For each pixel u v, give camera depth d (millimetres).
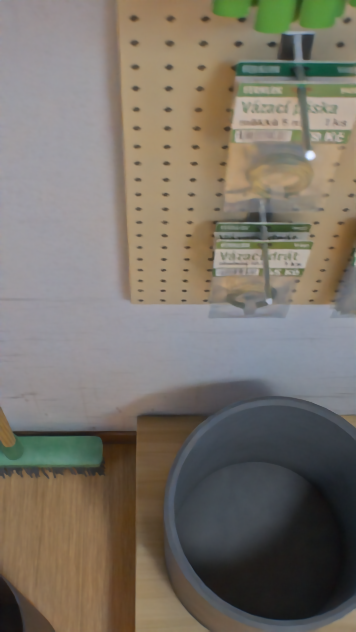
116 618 1472
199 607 1170
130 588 1493
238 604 1321
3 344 1189
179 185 802
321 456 1285
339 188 809
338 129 656
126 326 1139
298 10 499
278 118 643
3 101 725
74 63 684
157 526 1379
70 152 791
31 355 1225
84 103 729
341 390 1369
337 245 906
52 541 1523
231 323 1134
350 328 1153
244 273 865
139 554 1361
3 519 1537
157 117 711
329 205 836
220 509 1381
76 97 721
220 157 763
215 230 827
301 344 1200
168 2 598
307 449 1296
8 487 1560
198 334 1165
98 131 763
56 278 1014
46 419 1484
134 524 1539
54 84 706
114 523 1538
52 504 1550
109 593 1489
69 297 1060
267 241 809
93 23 645
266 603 1323
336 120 646
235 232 831
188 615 1325
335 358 1248
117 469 1579
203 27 620
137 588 1339
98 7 631
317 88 614
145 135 733
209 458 1306
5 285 1029
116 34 656
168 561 1226
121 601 1484
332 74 629
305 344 1200
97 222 902
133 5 600
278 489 1396
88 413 1458
